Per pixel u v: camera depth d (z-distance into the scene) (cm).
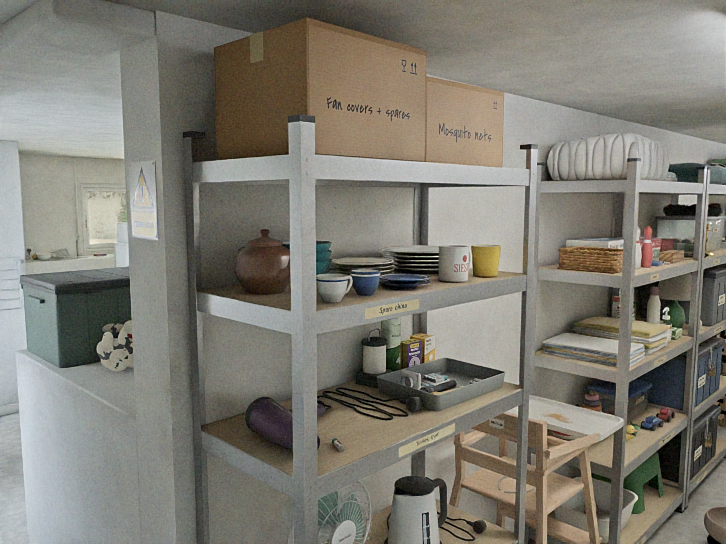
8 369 454.4
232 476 162.7
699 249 297.0
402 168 135.6
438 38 161.0
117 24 131.2
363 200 189.7
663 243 336.3
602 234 319.8
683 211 352.5
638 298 364.4
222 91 141.3
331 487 127.8
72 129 371.0
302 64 120.6
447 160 158.7
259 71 130.7
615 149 242.3
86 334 216.2
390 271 173.2
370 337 187.1
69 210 613.0
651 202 366.7
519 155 253.8
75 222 618.1
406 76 140.9
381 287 153.0
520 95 249.1
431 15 140.8
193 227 144.1
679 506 316.8
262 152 132.3
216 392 156.9
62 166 604.8
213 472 158.3
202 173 139.8
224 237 154.8
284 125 126.2
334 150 126.8
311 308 119.2
